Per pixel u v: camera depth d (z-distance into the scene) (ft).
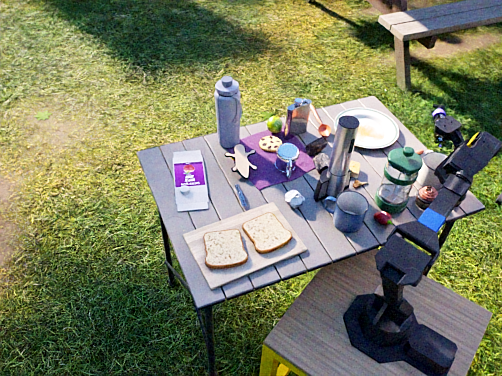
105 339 5.915
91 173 7.981
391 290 3.494
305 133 5.301
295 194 4.449
